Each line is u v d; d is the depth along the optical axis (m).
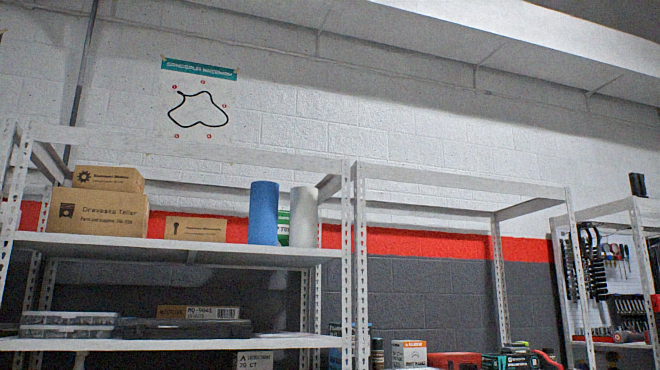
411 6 2.607
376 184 2.675
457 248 2.747
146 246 1.523
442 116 2.989
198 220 1.701
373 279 2.503
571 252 2.865
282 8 2.576
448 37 2.838
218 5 2.549
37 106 2.148
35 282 1.869
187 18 2.548
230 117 2.473
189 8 2.570
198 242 1.586
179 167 2.305
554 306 2.882
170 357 2.054
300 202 1.859
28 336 1.425
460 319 2.622
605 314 2.925
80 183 1.690
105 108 2.257
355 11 2.599
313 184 2.536
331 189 2.072
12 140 1.479
